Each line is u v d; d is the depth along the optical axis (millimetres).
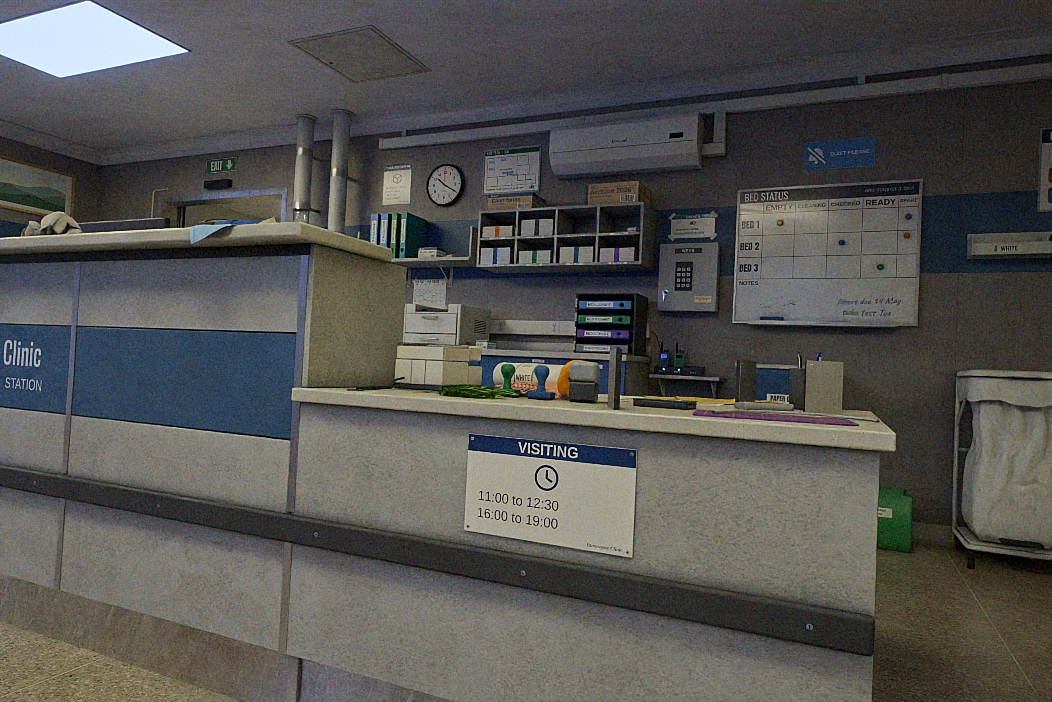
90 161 6293
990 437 3084
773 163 3933
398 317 1827
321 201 5298
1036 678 1939
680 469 1174
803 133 3873
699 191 4100
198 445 1651
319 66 4224
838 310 3745
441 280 4816
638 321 3967
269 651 1571
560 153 4257
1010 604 2593
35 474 1869
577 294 4057
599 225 4046
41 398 1908
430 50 3933
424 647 1368
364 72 4268
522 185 4583
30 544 1900
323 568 1480
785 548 1100
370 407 1426
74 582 1817
